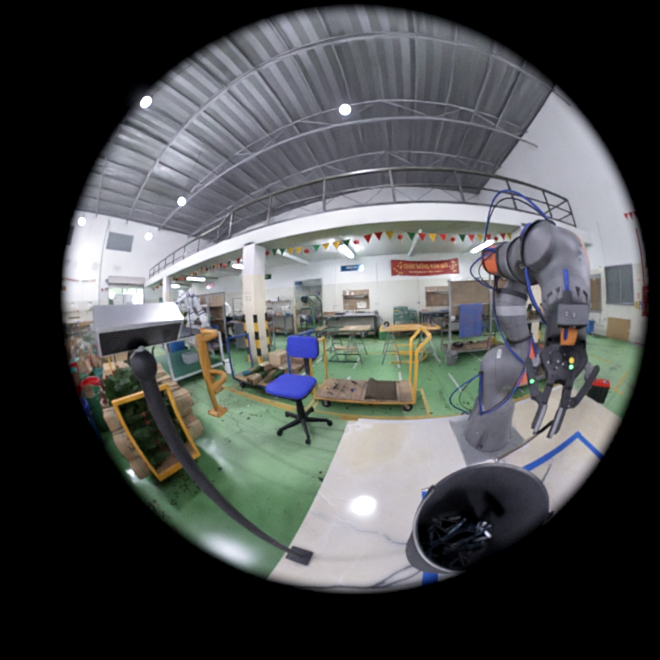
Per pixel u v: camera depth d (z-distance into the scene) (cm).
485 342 338.5
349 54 151.3
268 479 77.6
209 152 401.5
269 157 587.6
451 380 237.1
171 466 34.2
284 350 341.8
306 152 620.7
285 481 79.7
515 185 483.3
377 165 782.5
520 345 41.7
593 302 177.2
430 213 269.6
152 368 6.5
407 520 20.7
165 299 463.4
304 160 674.0
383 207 285.8
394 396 183.9
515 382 40.5
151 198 406.3
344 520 22.8
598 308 153.4
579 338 8.8
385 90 310.1
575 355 8.7
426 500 16.3
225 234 1206.8
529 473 10.2
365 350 415.5
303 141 547.0
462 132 430.5
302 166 713.5
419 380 256.5
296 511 52.5
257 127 393.4
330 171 798.8
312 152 622.0
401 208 279.5
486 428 43.9
